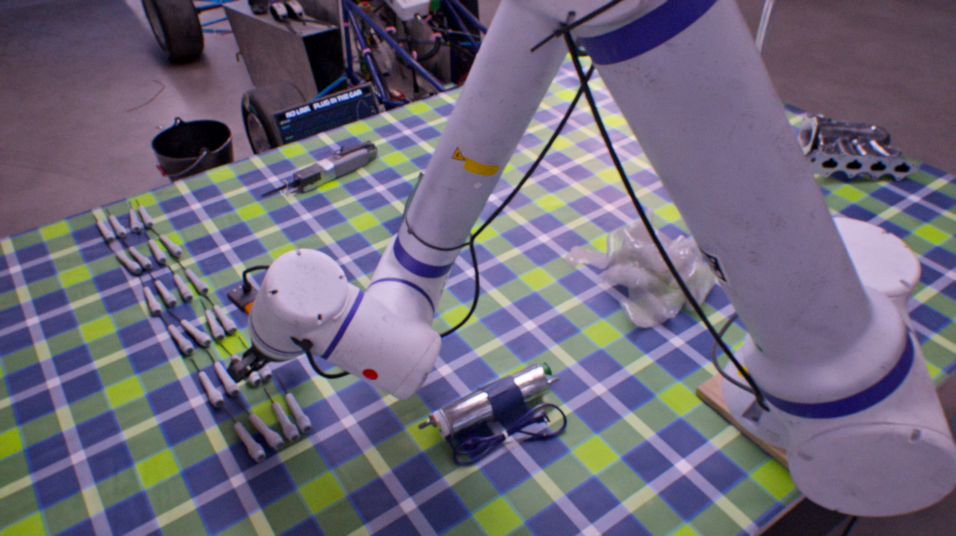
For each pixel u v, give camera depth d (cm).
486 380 114.3
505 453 103.8
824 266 64.3
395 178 159.4
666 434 105.7
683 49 53.1
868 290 74.0
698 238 66.1
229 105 372.7
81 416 110.6
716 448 103.7
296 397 112.5
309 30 311.9
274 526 95.9
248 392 113.5
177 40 393.5
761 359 74.9
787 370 71.9
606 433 106.1
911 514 189.9
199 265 137.7
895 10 448.6
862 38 418.4
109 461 104.3
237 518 96.9
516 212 148.7
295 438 105.5
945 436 71.2
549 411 109.4
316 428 107.9
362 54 315.1
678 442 104.6
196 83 392.9
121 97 381.8
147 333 124.0
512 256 137.8
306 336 86.7
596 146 167.9
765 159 58.3
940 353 116.8
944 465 71.6
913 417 71.1
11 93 387.4
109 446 106.3
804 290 64.9
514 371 115.6
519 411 109.5
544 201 151.5
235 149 339.0
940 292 127.7
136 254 138.5
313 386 114.1
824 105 359.0
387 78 381.2
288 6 330.9
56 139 349.2
